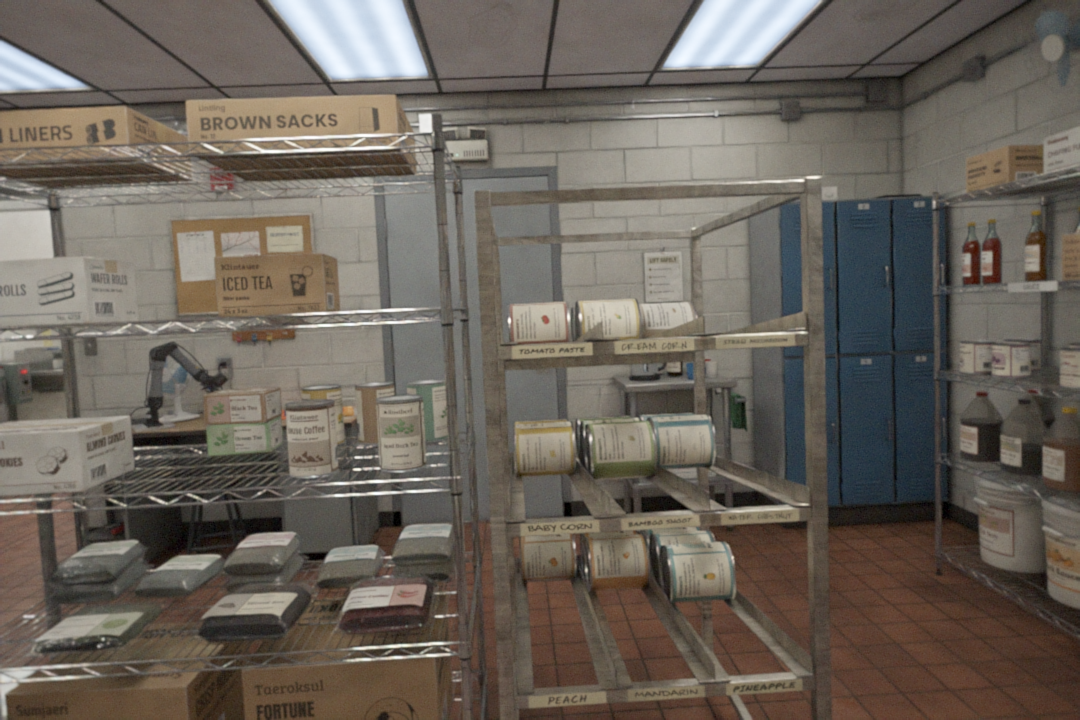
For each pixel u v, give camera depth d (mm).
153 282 4158
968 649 2535
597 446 1874
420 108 4130
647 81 4097
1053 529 2617
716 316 4291
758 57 3808
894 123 4258
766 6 3143
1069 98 2995
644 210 4236
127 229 4134
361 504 3808
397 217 4182
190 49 3315
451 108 4137
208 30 3108
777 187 1388
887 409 3864
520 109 4173
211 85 3825
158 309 4168
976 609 2847
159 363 3710
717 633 2742
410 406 1630
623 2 3011
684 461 2053
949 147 3818
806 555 3519
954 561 3356
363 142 1627
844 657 2519
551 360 2310
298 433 1606
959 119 3723
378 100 1623
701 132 4220
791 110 4184
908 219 3802
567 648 2676
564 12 3085
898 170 4277
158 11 2897
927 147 4016
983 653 2503
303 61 3535
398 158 1760
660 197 1382
